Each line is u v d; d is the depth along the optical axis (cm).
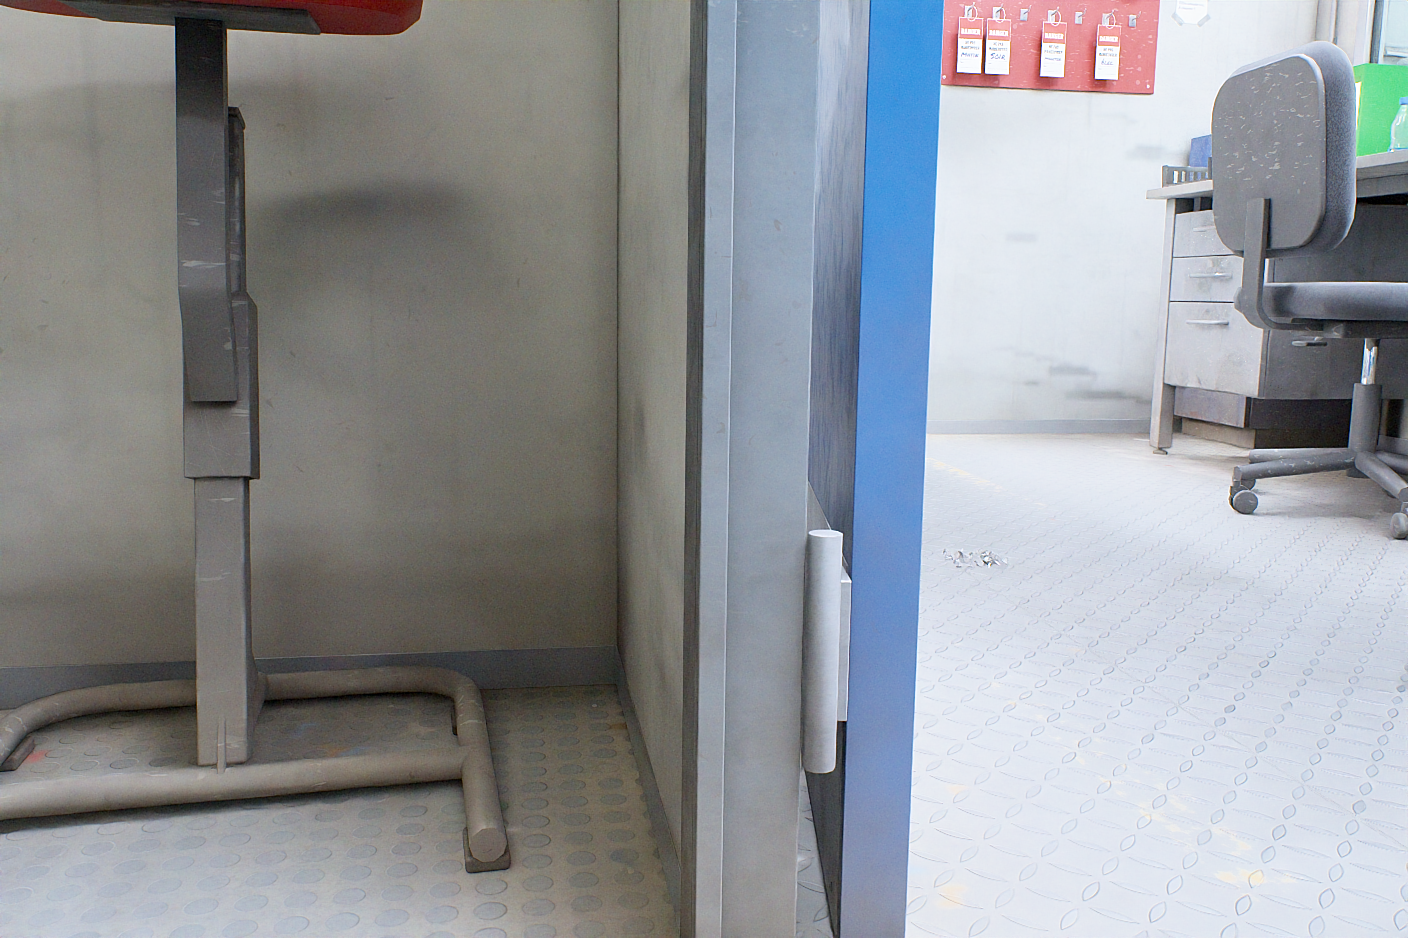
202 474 97.2
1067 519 229.5
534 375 123.4
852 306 72.2
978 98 354.7
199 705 96.6
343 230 118.1
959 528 219.1
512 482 124.7
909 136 67.0
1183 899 84.8
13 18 110.5
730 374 67.4
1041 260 365.6
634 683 109.5
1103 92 360.9
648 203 94.6
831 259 86.4
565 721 118.2
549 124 119.9
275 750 109.8
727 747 70.7
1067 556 196.7
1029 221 363.1
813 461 99.9
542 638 127.6
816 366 98.3
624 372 117.2
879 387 69.1
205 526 97.6
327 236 118.0
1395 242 282.1
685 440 75.2
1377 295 212.1
